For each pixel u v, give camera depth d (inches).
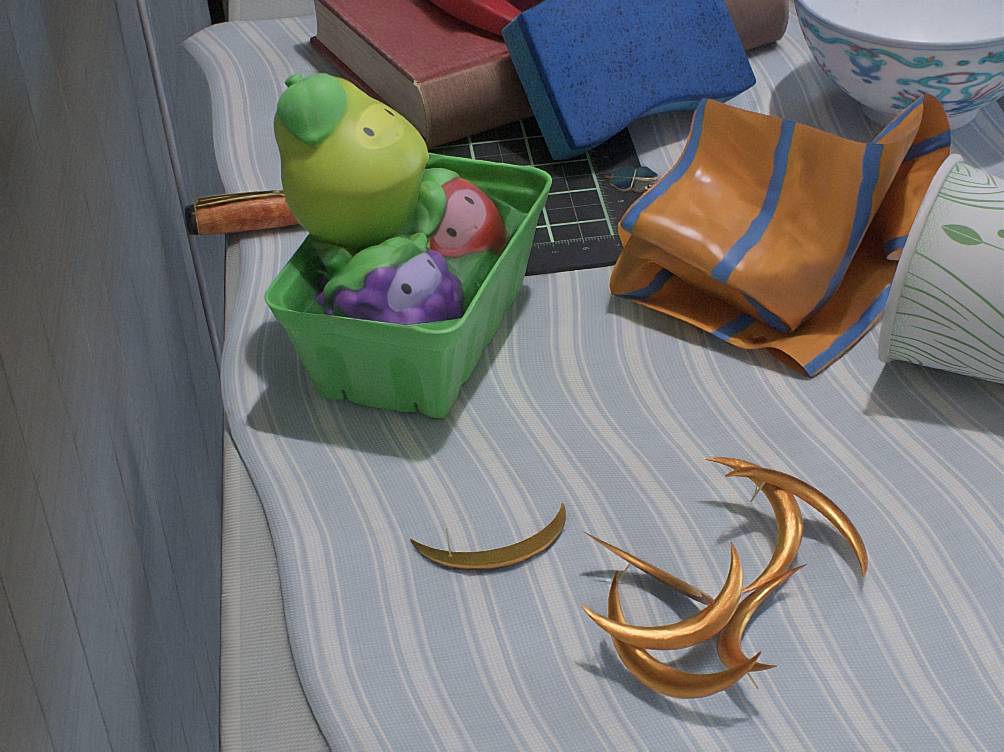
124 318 46.12
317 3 35.11
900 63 29.76
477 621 22.89
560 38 30.86
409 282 25.31
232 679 22.45
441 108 31.63
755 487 24.07
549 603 23.07
